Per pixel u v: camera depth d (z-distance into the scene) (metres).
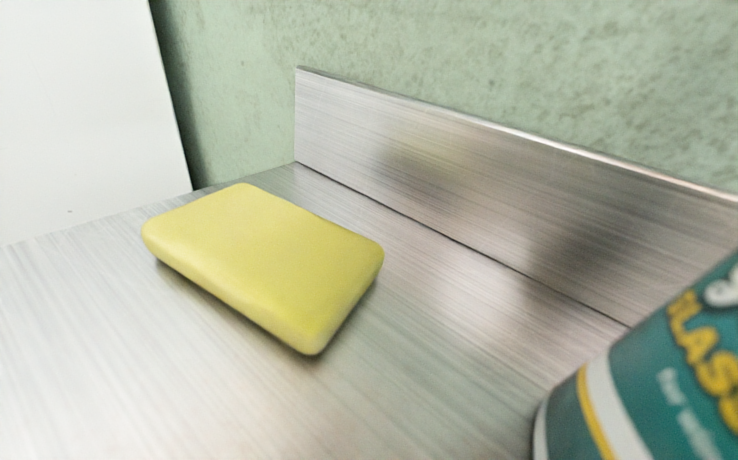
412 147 0.186
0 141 0.236
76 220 0.304
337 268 0.124
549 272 0.166
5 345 0.098
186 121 0.386
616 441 0.065
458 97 0.169
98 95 0.271
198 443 0.085
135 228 0.156
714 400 0.050
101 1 0.244
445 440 0.096
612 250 0.143
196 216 0.138
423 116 0.173
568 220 0.149
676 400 0.056
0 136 0.235
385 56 0.185
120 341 0.105
